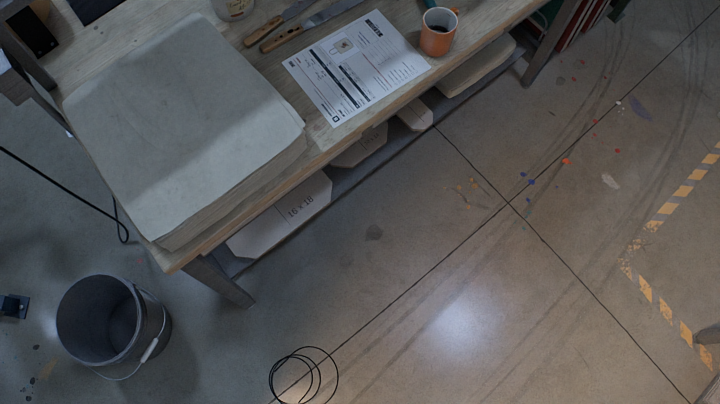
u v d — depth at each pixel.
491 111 2.158
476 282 1.912
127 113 1.035
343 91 1.158
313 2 1.236
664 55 2.277
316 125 1.129
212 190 0.979
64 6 1.302
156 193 0.978
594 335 1.841
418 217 1.998
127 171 0.993
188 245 1.037
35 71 1.085
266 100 1.046
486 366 1.807
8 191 2.028
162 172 0.992
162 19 1.231
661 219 1.996
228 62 1.078
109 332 1.835
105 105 1.044
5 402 1.738
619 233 1.976
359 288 1.905
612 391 1.769
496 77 2.216
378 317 1.869
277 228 1.686
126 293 1.821
